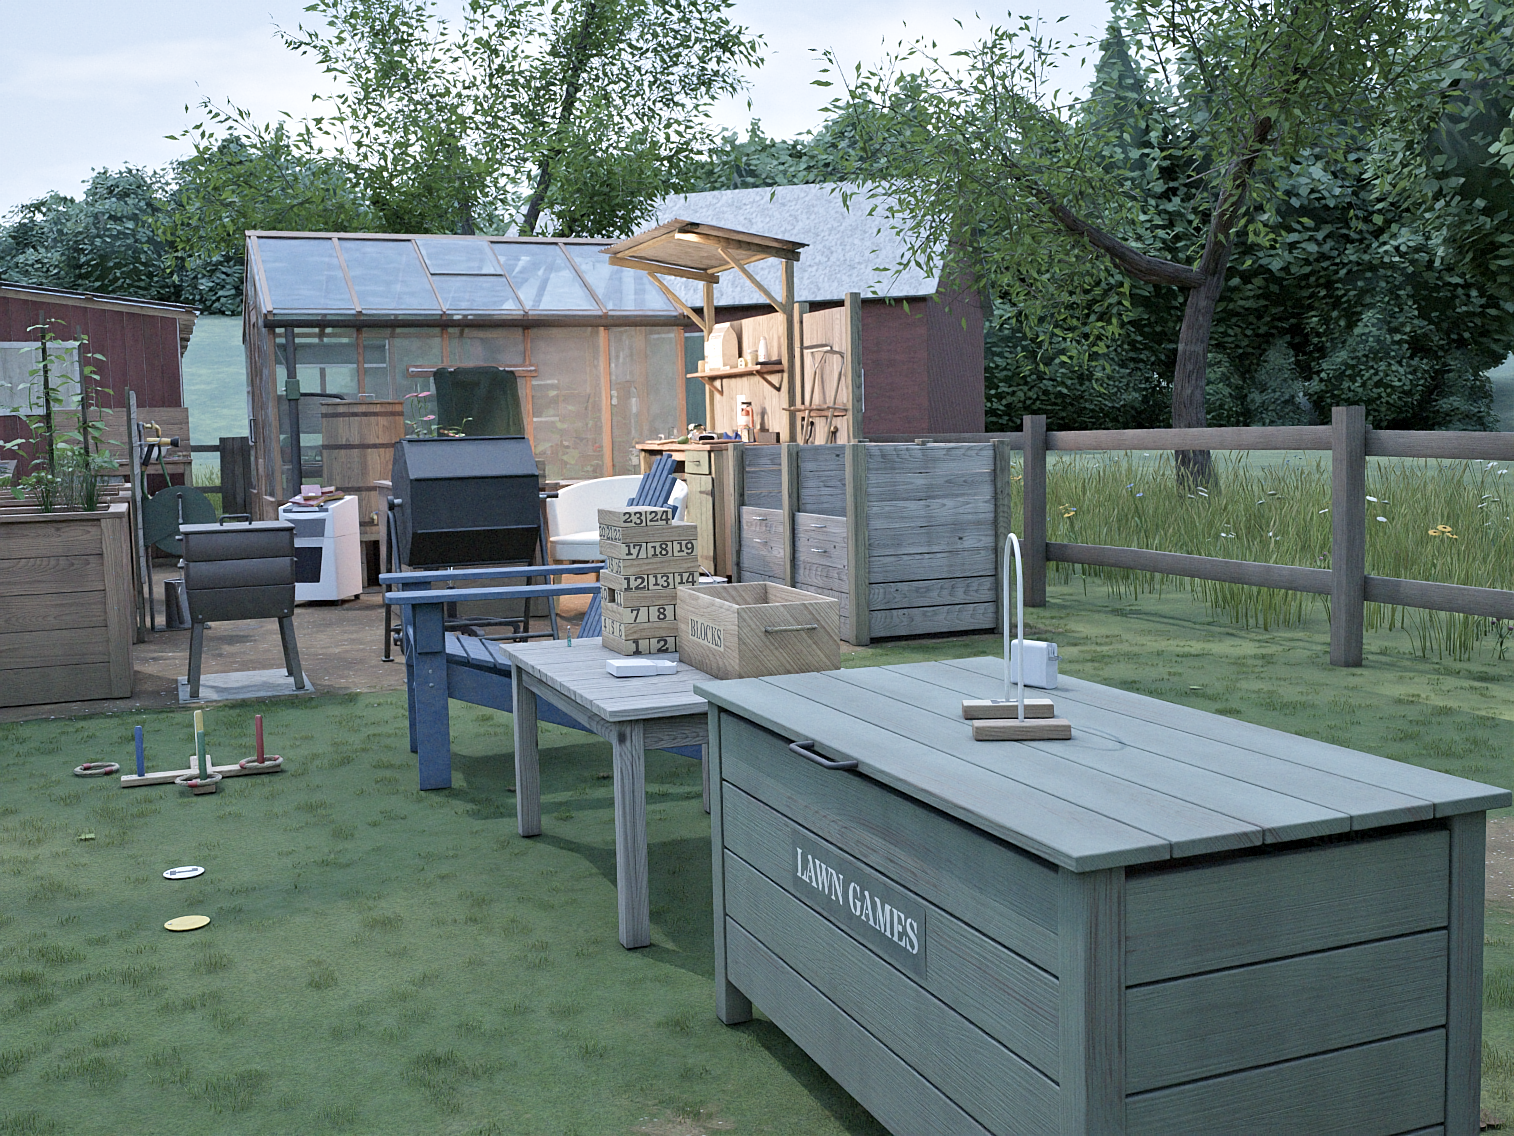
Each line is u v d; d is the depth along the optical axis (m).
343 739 5.002
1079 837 1.560
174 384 12.924
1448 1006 1.720
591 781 4.358
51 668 5.876
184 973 2.887
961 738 2.060
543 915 3.179
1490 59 39.834
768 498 8.307
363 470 9.923
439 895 3.334
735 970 2.513
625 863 2.934
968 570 7.078
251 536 5.917
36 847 3.813
